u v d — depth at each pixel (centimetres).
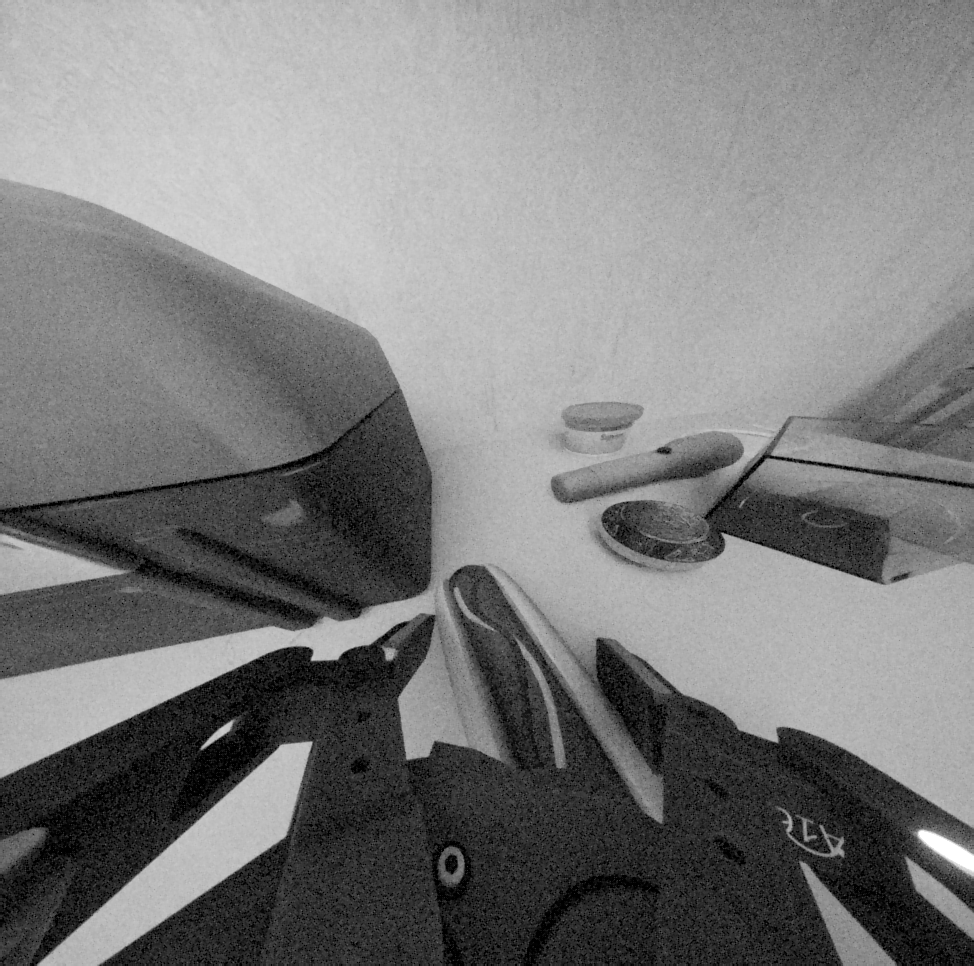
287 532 7.0
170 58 13.5
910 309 29.2
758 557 13.4
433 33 13.9
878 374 35.7
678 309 26.1
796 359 32.2
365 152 16.5
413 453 18.7
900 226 23.1
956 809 6.2
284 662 5.8
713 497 18.5
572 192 19.0
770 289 25.7
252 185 17.0
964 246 25.0
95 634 9.9
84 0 12.3
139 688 11.0
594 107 16.4
